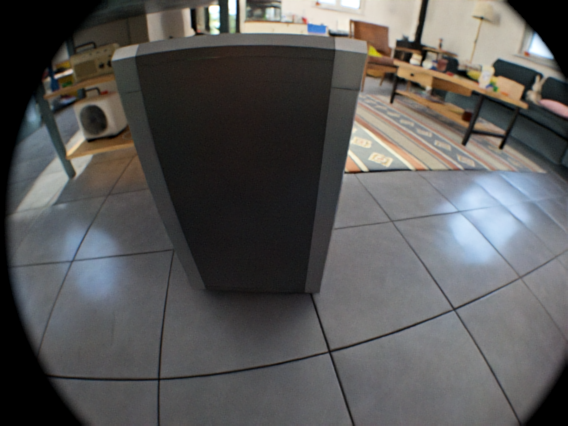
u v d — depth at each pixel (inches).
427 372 15.32
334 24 143.71
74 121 61.30
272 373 15.14
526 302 19.89
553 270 23.50
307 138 10.55
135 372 13.60
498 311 19.26
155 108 9.08
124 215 26.32
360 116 64.35
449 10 112.50
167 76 8.23
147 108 9.03
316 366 15.73
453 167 43.50
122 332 15.69
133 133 9.70
